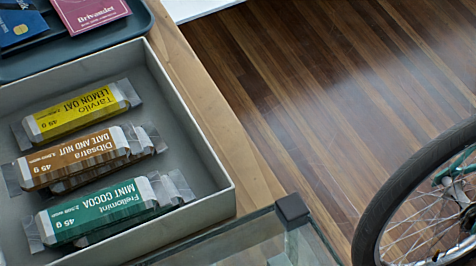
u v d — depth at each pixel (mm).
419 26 2257
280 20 2287
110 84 800
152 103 804
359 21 2276
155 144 758
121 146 728
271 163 1964
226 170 754
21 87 784
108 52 804
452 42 2213
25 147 760
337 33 2247
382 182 1919
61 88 808
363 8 2310
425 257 1787
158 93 812
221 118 794
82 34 870
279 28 2266
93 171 733
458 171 1618
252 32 2259
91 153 724
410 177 1388
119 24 879
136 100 795
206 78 829
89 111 778
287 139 2011
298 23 2277
